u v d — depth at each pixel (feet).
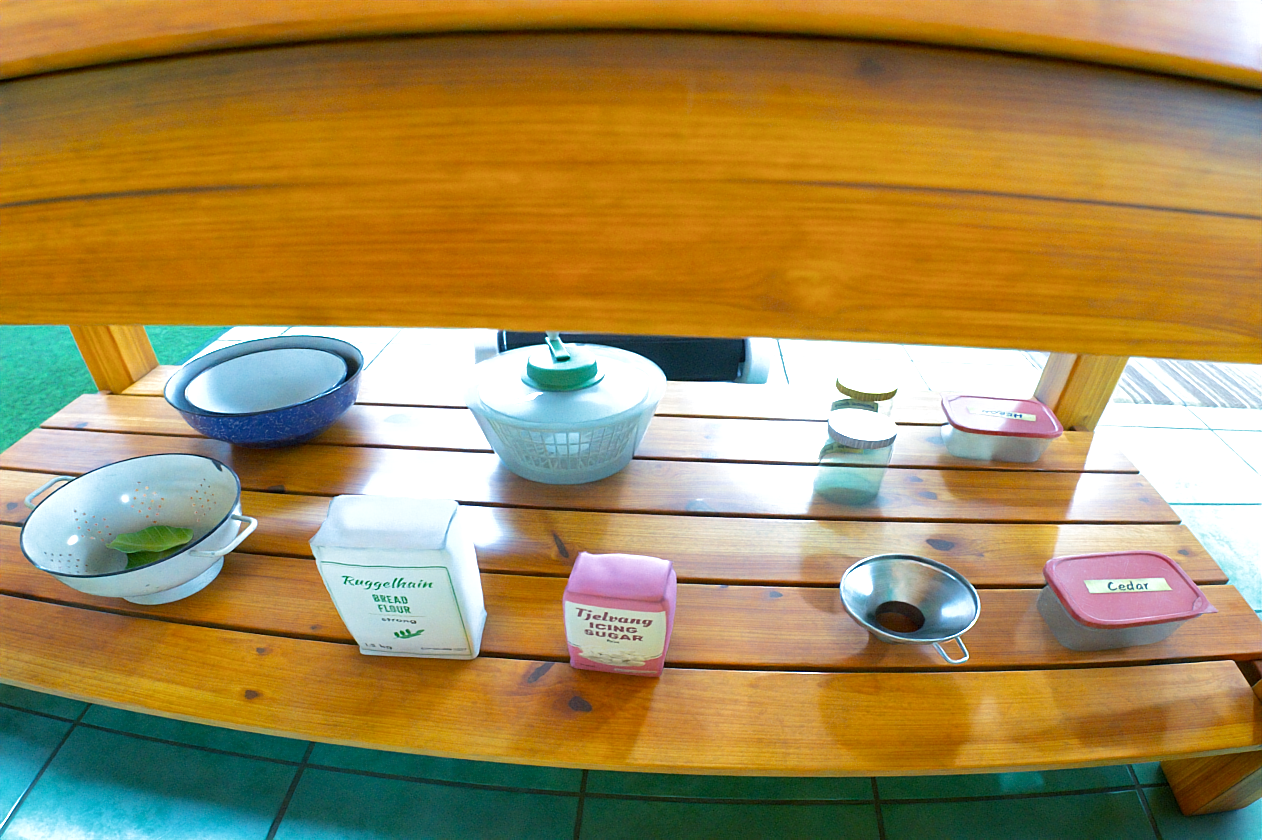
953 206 0.850
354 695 2.046
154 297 0.998
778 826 2.258
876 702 2.052
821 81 0.766
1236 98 0.719
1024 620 2.345
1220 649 2.152
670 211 0.881
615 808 2.331
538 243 0.919
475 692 2.083
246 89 0.797
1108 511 2.905
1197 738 1.829
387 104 0.808
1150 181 0.801
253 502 2.912
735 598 2.476
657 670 2.124
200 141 0.841
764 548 2.721
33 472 3.080
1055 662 2.163
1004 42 0.573
